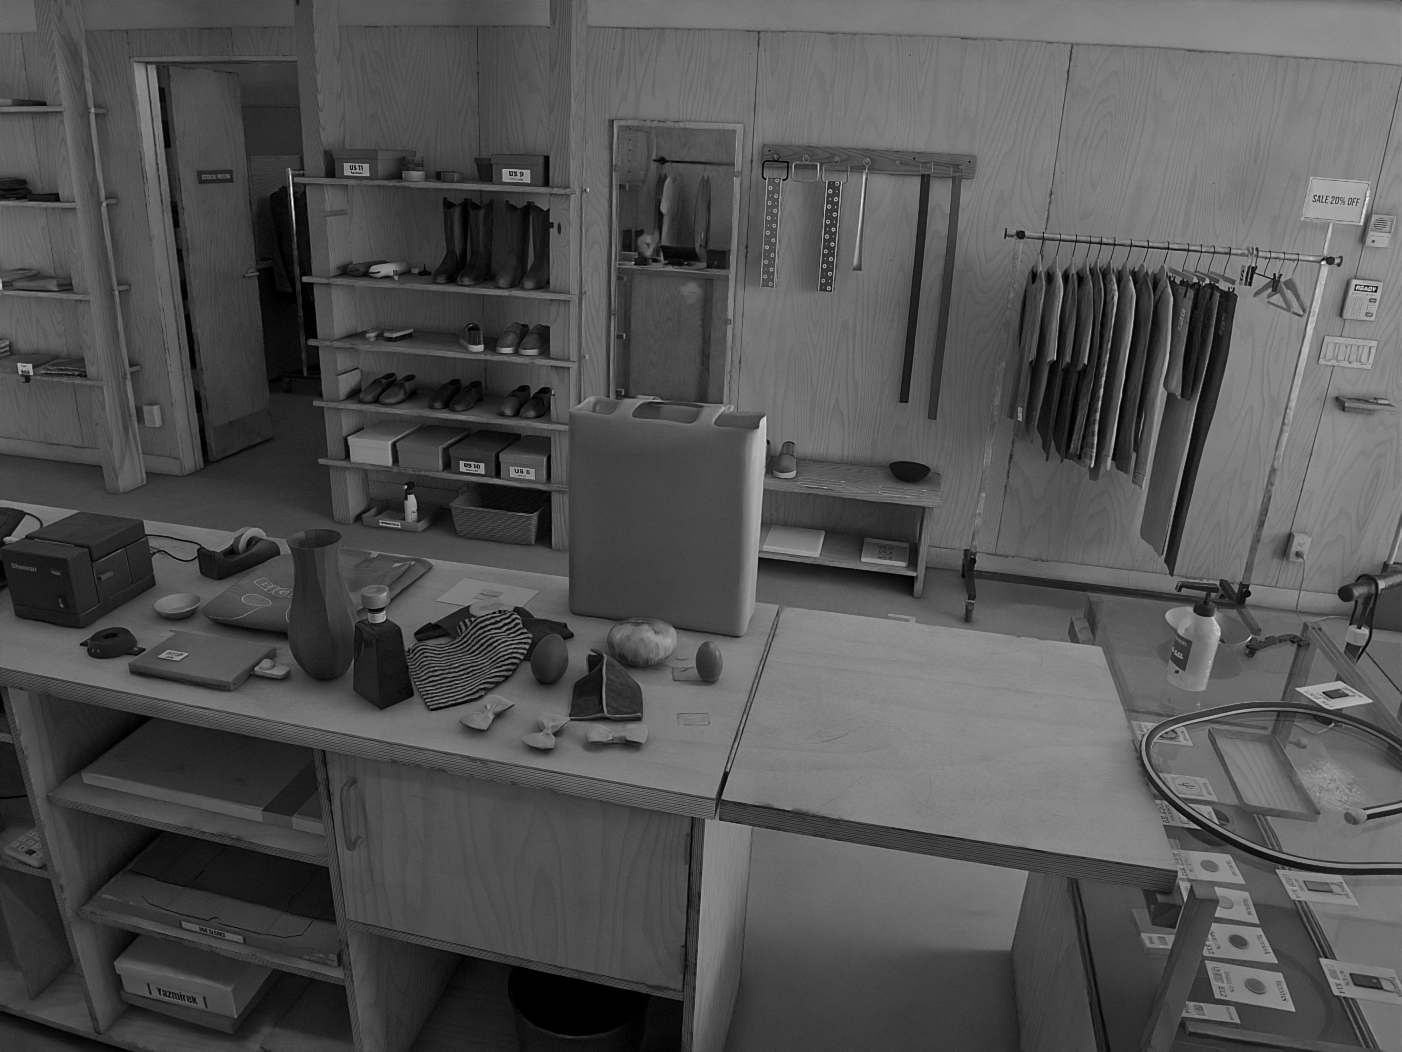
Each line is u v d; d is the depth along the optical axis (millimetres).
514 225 4173
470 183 3994
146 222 4753
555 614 1787
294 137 8870
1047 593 4278
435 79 4221
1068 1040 1645
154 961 1825
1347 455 3959
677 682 1579
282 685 1510
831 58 3867
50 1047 1905
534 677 1573
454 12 4115
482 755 1366
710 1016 1686
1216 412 4016
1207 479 4116
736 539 1667
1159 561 4280
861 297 4166
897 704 1544
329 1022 1892
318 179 4082
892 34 3798
